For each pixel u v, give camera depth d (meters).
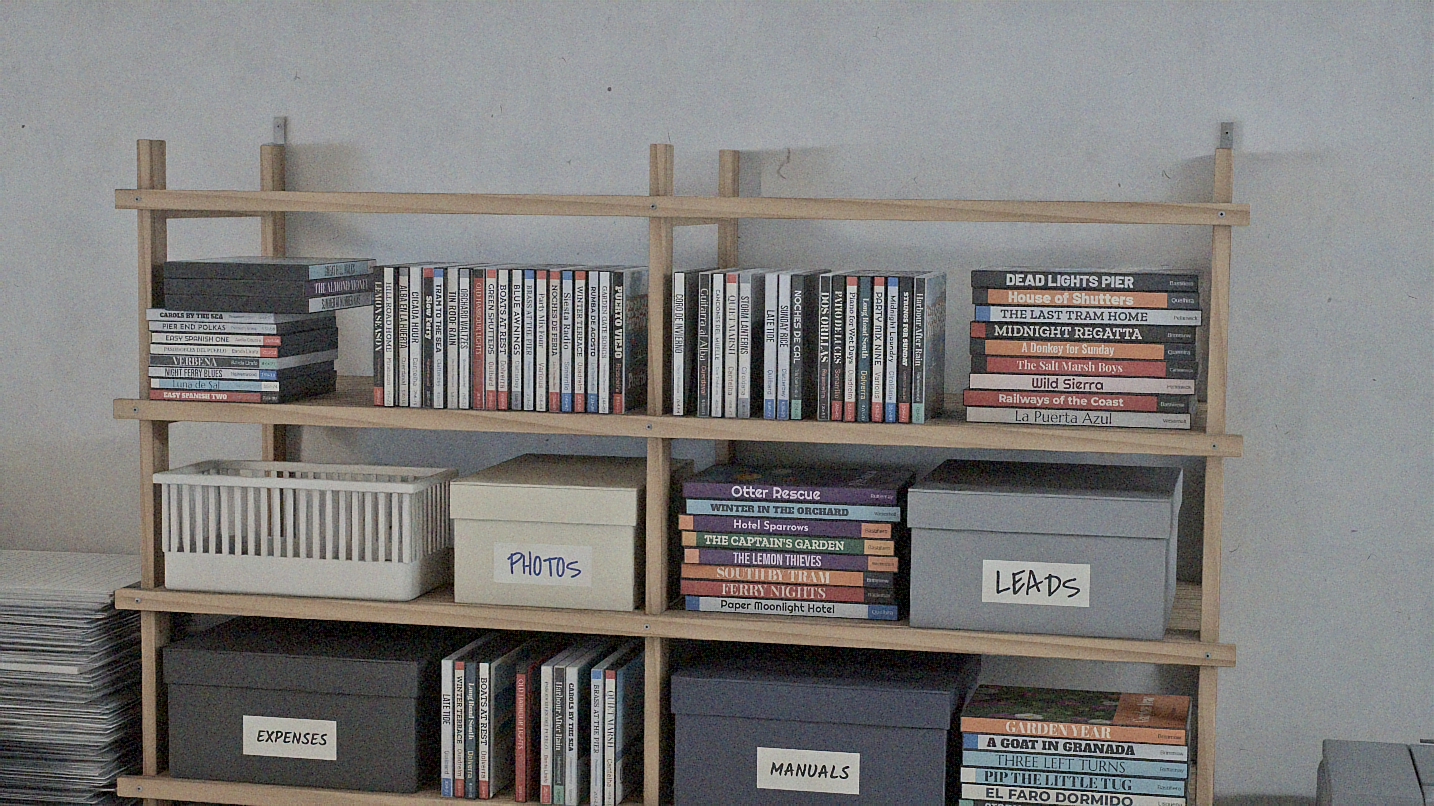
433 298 2.122
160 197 2.169
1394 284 2.269
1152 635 2.015
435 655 2.208
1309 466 2.300
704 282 2.069
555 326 2.106
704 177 2.400
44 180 2.552
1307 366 2.292
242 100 2.497
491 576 2.146
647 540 2.113
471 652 2.186
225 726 2.206
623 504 2.112
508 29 2.430
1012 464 2.240
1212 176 2.296
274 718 2.194
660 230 2.086
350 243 2.485
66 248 2.553
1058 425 2.046
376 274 2.136
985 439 2.022
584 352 2.101
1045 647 2.027
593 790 2.129
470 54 2.441
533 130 2.433
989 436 2.021
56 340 2.565
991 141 2.337
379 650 2.208
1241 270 2.297
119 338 2.549
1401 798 2.011
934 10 2.338
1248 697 2.331
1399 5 2.246
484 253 2.456
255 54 2.489
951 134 2.345
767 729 2.097
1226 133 2.284
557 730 2.134
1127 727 2.026
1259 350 2.300
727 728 2.105
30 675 2.231
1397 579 2.292
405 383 2.140
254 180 2.502
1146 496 2.016
